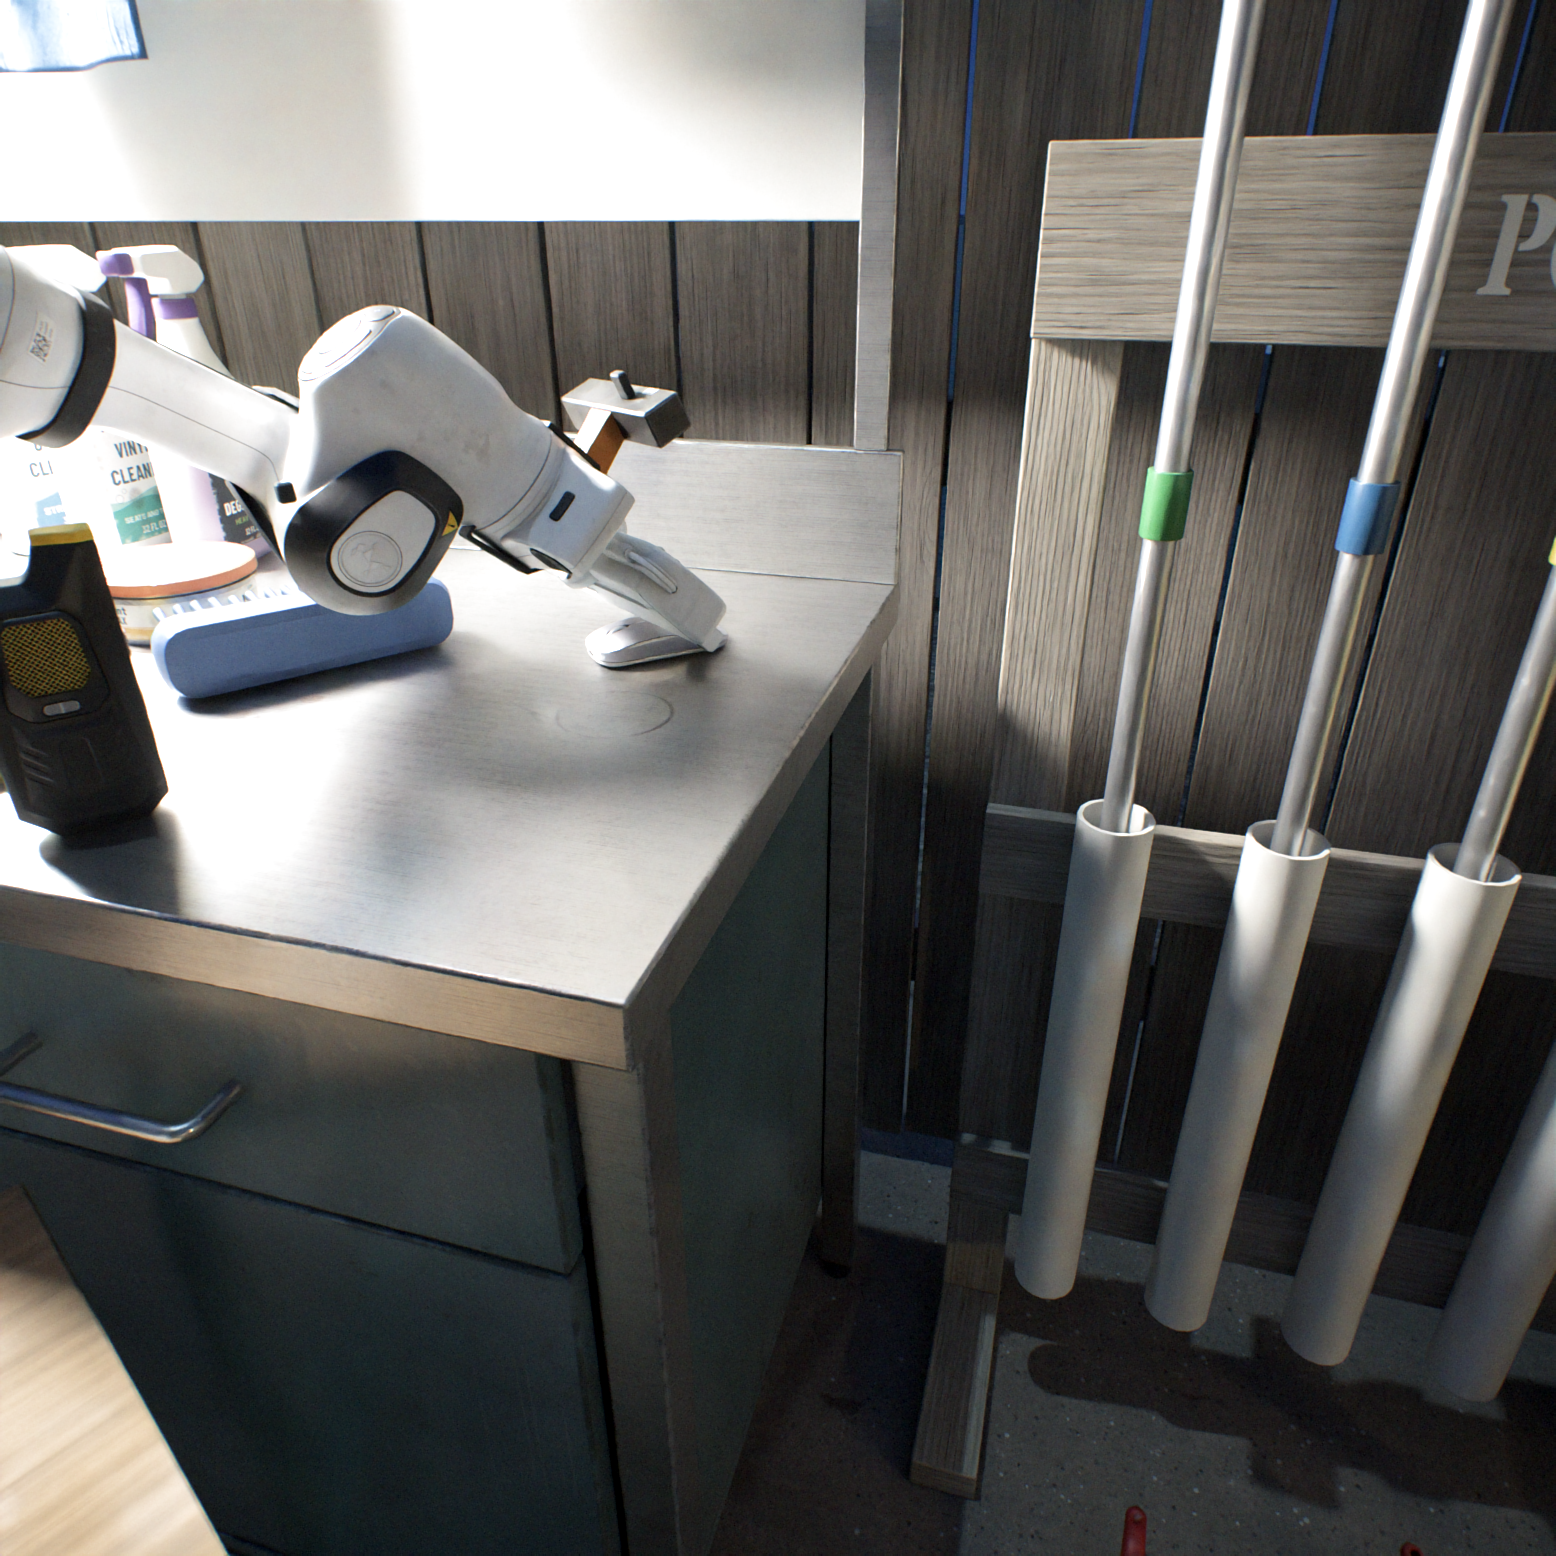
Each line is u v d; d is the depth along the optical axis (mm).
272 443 715
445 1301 624
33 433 604
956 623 1184
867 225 873
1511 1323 1018
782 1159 1065
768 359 1116
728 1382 958
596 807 621
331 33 930
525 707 749
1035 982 1101
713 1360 895
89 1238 707
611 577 728
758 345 1112
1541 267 718
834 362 1096
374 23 916
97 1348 535
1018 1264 1187
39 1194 700
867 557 995
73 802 578
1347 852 943
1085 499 881
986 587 1157
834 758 1045
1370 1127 975
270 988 525
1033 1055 1411
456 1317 628
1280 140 726
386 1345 663
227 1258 670
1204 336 751
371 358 616
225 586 867
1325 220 739
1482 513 997
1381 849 1162
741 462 988
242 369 1290
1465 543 1012
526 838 589
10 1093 578
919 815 1300
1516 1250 984
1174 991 1311
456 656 836
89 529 546
